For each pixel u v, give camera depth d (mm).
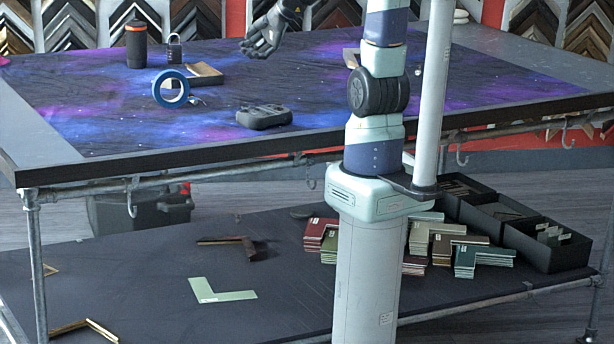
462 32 3693
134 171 2474
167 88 2977
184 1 4444
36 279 2549
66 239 4235
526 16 4682
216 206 4594
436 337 3547
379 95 2482
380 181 2544
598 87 3056
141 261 3415
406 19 2437
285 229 3681
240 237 3556
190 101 2850
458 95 2966
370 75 2477
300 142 2637
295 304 3156
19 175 2357
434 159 2435
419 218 3660
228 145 2552
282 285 3273
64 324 3013
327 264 3421
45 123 2670
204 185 4827
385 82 2484
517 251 3479
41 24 4427
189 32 4506
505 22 4702
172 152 2495
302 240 3596
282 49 3430
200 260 3431
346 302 2720
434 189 2471
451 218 3778
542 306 3770
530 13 4678
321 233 3516
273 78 3104
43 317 2599
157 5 4456
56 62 3214
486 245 3497
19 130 2613
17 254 3444
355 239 2629
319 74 3154
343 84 3057
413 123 2762
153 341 2933
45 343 2633
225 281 3292
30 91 2921
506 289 3274
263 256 3469
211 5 4462
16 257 3422
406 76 2504
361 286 2677
